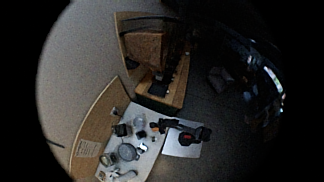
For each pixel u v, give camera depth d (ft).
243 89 7.608
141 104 3.869
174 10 3.450
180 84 3.256
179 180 2.083
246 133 3.261
